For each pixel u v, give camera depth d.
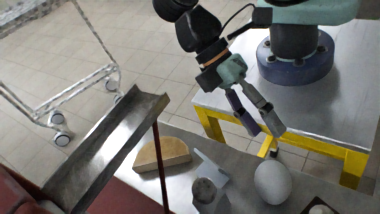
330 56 0.539
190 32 0.300
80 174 0.385
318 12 0.440
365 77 0.529
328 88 0.541
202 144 0.591
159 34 2.679
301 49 0.539
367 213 0.403
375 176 1.151
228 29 2.328
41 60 3.189
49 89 2.630
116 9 3.534
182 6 0.296
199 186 0.420
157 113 0.418
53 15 4.279
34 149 2.054
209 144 0.585
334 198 0.432
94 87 2.387
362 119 0.470
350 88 0.523
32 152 2.037
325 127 0.484
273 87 0.590
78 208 0.333
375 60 0.550
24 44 3.792
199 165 0.557
